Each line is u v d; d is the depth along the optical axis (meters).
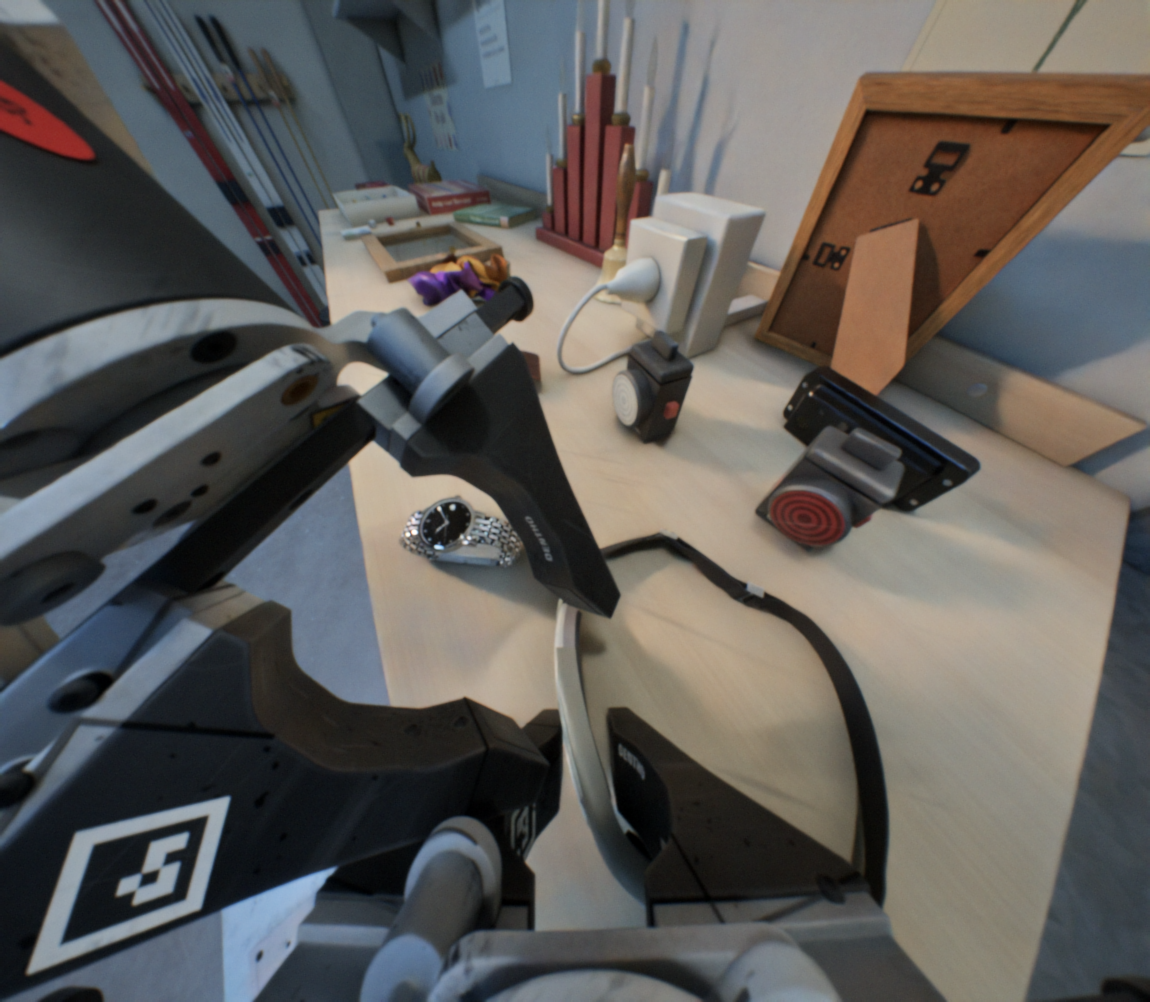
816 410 0.227
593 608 0.090
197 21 1.096
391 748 0.055
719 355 0.338
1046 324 0.228
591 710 0.140
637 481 0.224
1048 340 0.230
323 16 1.243
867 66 0.248
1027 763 0.124
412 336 0.051
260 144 1.406
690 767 0.078
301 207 1.592
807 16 0.264
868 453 0.142
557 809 0.093
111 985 0.528
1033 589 0.174
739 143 0.358
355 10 0.968
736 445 0.249
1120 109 0.128
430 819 0.053
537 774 0.068
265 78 1.265
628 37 0.324
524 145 0.734
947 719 0.135
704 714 0.138
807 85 0.286
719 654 0.154
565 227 0.562
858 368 0.260
